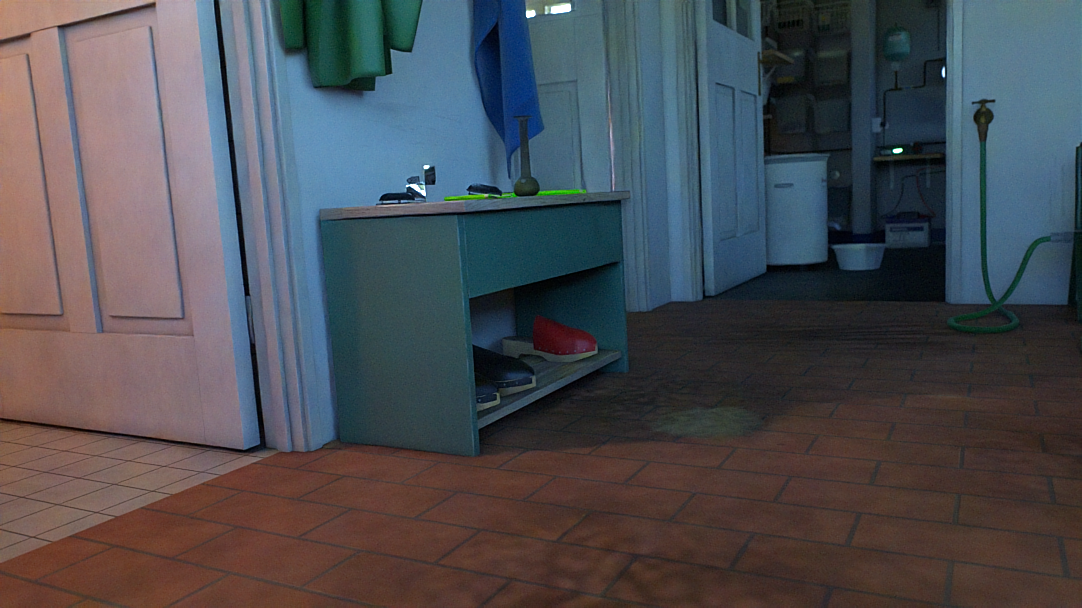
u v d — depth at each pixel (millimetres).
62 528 1246
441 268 1446
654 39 3150
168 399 1658
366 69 1516
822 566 979
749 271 3856
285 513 1253
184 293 1610
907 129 5235
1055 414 1521
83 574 1079
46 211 1770
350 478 1397
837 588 924
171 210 1590
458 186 2004
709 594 928
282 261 1519
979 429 1460
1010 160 2723
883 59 5243
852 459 1344
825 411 1630
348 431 1603
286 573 1046
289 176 1505
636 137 3023
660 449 1454
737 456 1392
